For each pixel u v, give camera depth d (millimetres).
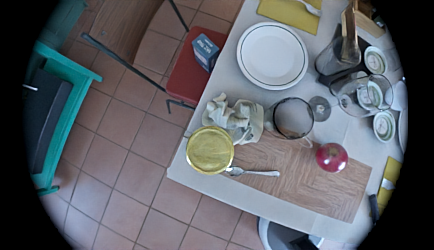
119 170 1151
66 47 1265
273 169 424
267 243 908
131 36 548
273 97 447
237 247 1090
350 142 432
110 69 1240
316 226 406
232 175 415
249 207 413
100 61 1249
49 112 947
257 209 413
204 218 1115
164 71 1236
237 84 451
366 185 417
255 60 452
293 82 434
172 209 1122
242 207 414
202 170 301
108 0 428
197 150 306
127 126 1188
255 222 1112
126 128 1186
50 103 953
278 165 425
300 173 422
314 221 408
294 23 470
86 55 1255
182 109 1203
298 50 450
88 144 1171
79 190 1130
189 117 1198
